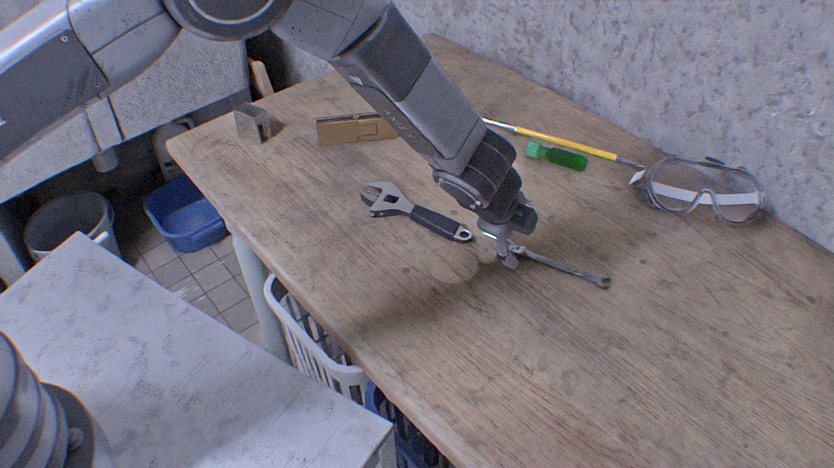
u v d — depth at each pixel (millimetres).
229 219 810
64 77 294
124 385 631
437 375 616
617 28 876
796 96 697
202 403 619
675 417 573
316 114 979
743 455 537
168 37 311
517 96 1019
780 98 716
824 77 654
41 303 716
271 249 750
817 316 662
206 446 582
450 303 687
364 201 811
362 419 610
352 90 1035
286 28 344
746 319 662
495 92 1028
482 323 665
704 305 680
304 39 354
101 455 536
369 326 663
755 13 687
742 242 757
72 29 280
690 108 842
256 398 626
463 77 1067
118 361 655
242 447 583
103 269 763
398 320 669
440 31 1200
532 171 865
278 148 909
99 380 634
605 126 954
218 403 620
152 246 1858
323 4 344
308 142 920
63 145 1317
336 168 871
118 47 300
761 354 625
